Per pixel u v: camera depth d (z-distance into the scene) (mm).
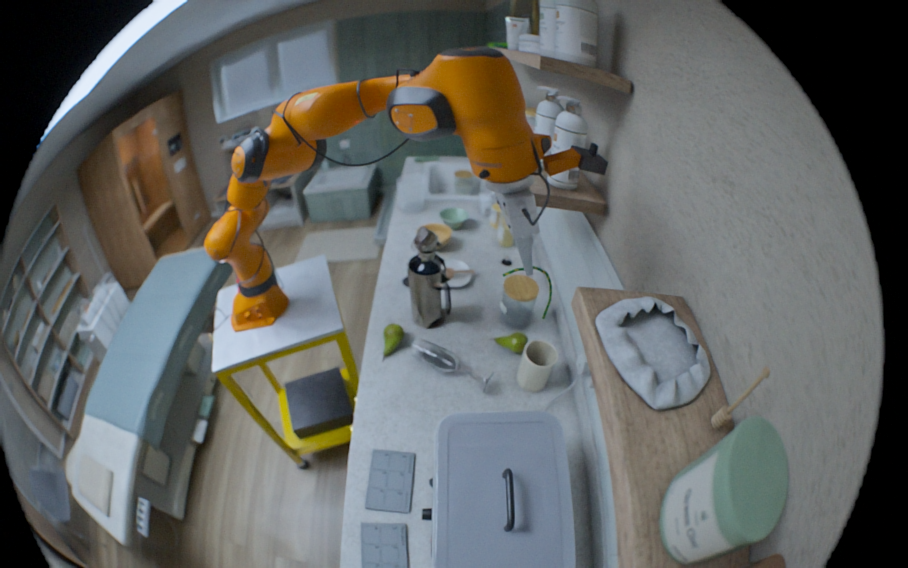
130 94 1288
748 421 178
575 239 877
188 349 1481
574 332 918
